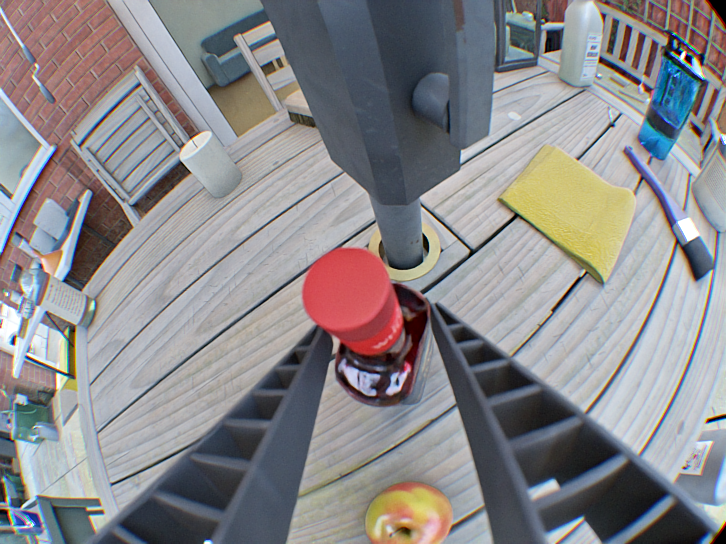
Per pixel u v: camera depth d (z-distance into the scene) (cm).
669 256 16.3
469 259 24.0
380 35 6.1
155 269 36.0
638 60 56.4
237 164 41.8
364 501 16.9
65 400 128.5
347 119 10.1
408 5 5.4
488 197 26.4
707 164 11.3
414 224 20.6
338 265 6.1
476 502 14.6
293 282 27.8
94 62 51.3
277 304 27.2
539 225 22.9
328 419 20.9
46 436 101.8
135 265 38.8
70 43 34.6
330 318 5.6
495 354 5.8
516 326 20.2
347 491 17.6
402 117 9.1
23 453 122.6
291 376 7.1
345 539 15.4
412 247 23.1
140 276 36.8
